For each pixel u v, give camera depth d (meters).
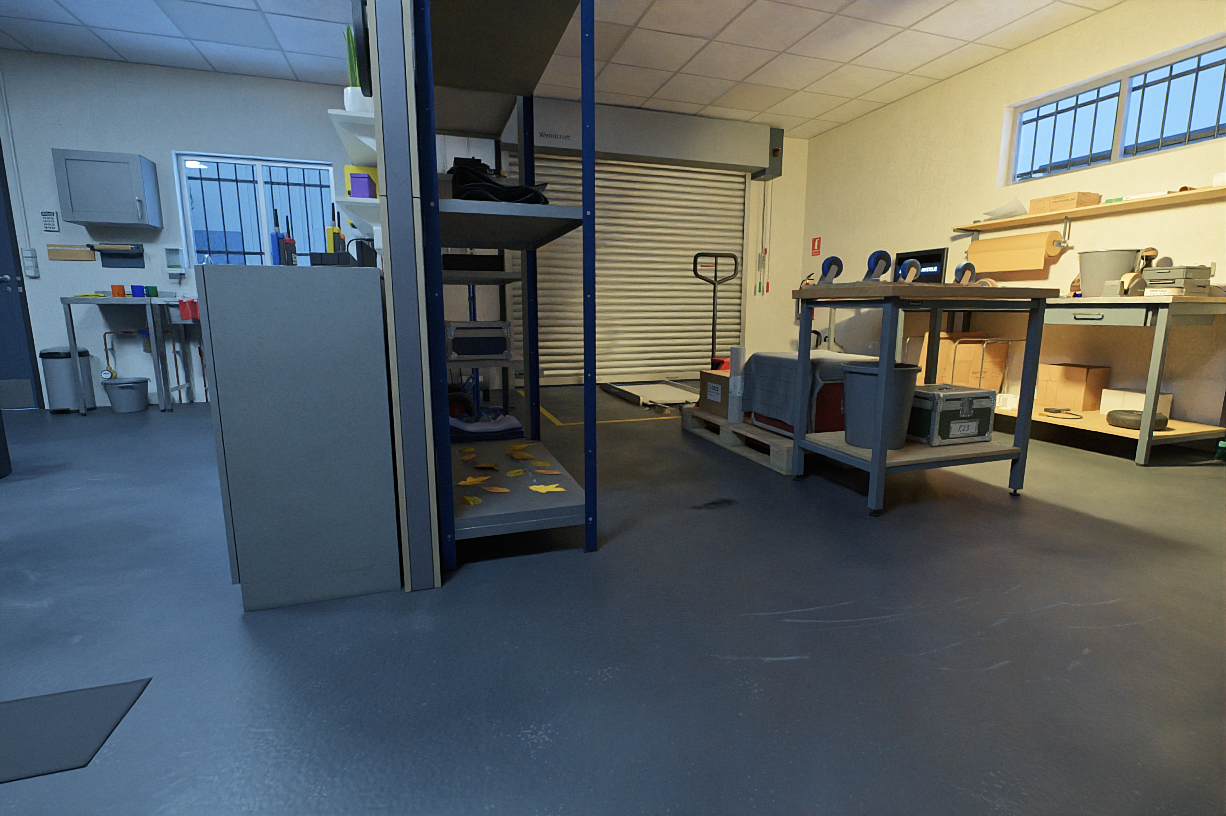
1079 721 1.126
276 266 1.426
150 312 4.362
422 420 1.577
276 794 0.955
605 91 5.077
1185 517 2.234
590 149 1.705
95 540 2.001
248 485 1.484
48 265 4.499
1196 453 3.234
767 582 1.703
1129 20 3.541
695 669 1.291
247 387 1.448
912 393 2.384
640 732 1.098
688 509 2.324
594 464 1.871
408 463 1.583
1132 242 3.592
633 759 1.032
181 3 3.602
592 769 1.009
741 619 1.499
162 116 4.582
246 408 1.455
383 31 1.400
